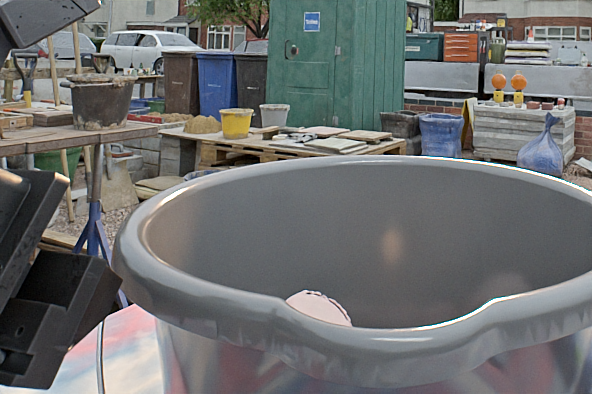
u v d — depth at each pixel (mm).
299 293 476
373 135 3812
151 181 3880
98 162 2163
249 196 478
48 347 199
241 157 3914
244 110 3979
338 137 3792
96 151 2164
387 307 518
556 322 239
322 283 508
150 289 254
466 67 8068
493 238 501
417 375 203
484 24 8581
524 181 492
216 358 257
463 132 6025
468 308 500
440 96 8314
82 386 556
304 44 5813
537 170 4753
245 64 6692
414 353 204
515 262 480
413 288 521
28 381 192
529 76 7644
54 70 3496
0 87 8618
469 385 238
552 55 9584
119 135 1924
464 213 522
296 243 503
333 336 207
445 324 215
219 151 3725
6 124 1856
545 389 266
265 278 476
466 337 214
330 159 539
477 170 526
